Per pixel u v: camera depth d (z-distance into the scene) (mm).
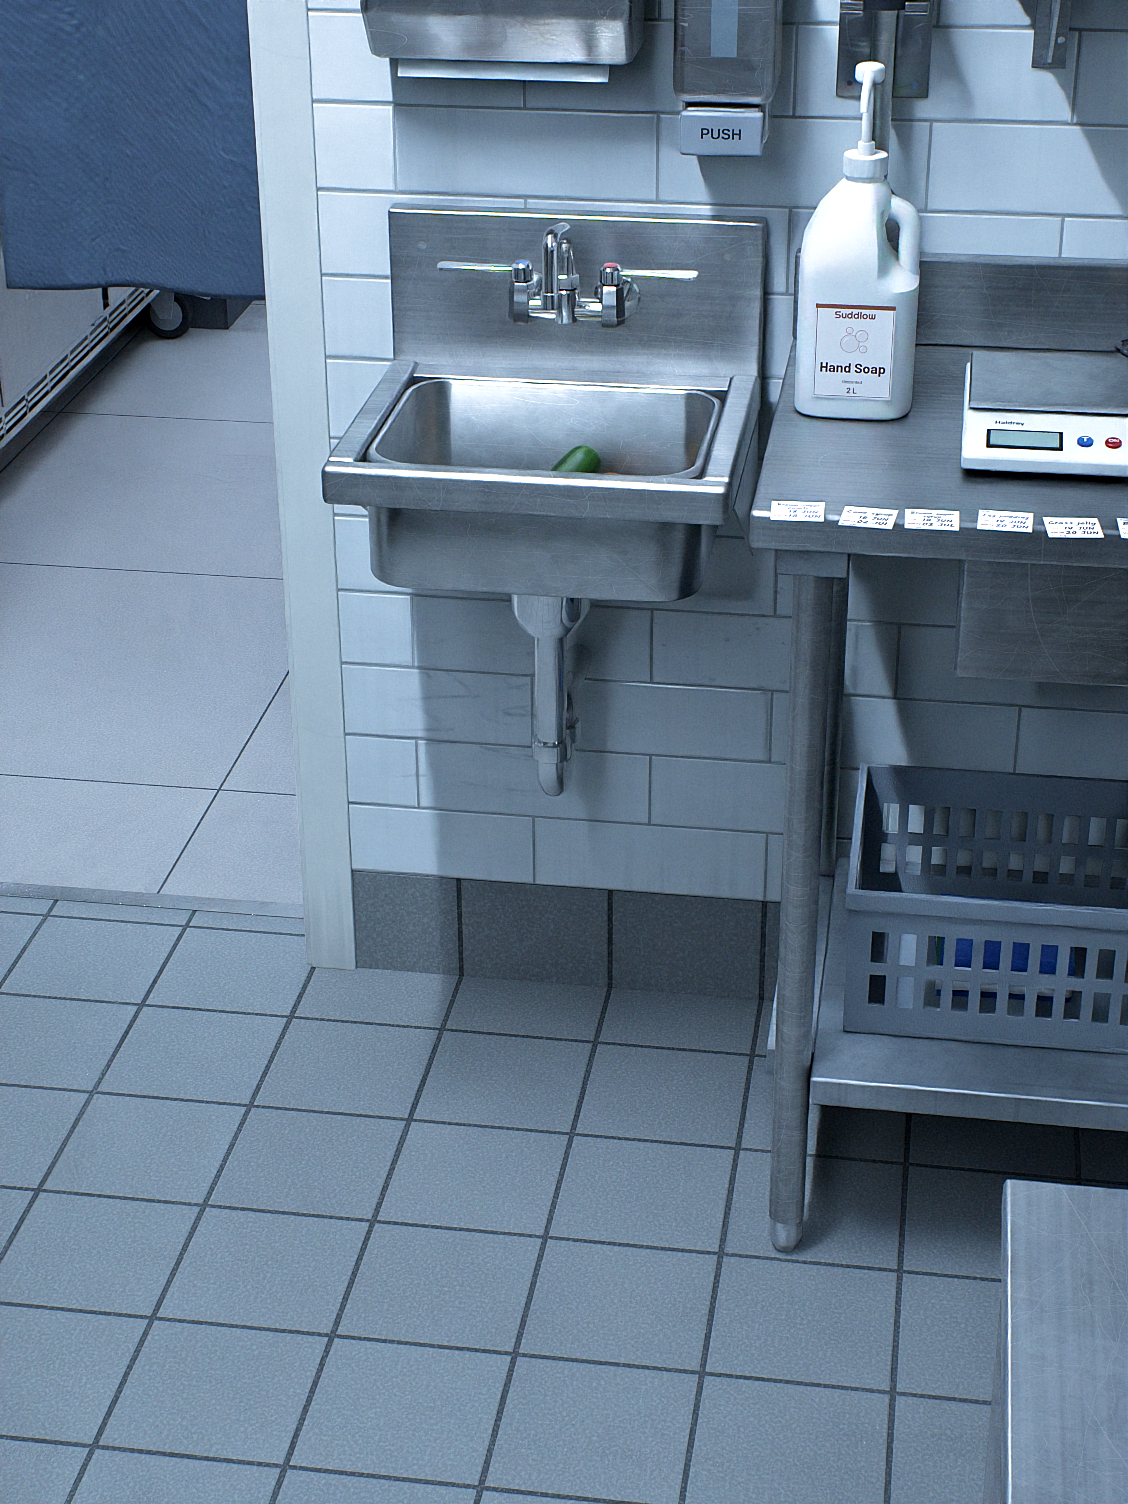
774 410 2941
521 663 3142
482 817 3252
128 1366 2686
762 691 3108
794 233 2843
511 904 3305
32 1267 2833
